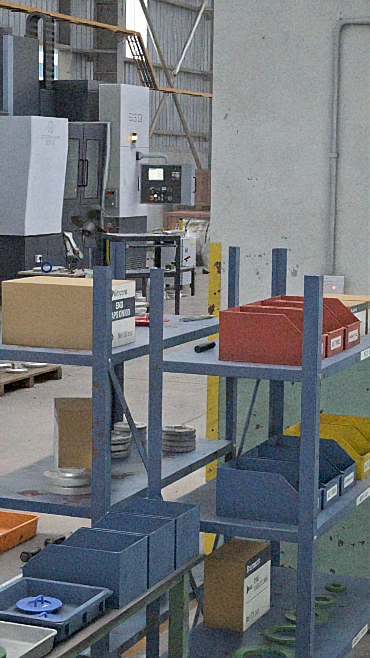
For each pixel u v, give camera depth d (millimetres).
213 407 5578
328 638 3833
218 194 5479
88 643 2906
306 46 5284
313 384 3354
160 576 3194
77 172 18394
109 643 3769
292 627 3888
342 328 3678
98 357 3562
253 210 5432
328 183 5308
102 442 3583
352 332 3793
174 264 18815
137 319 4276
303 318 3346
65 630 2789
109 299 3557
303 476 3388
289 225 5383
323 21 5250
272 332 3448
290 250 5392
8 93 18135
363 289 5299
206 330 4223
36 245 17386
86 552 3002
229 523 3483
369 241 5271
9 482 3892
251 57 5370
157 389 3510
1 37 18076
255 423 5521
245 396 5525
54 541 3453
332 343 3614
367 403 5340
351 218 5288
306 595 3417
